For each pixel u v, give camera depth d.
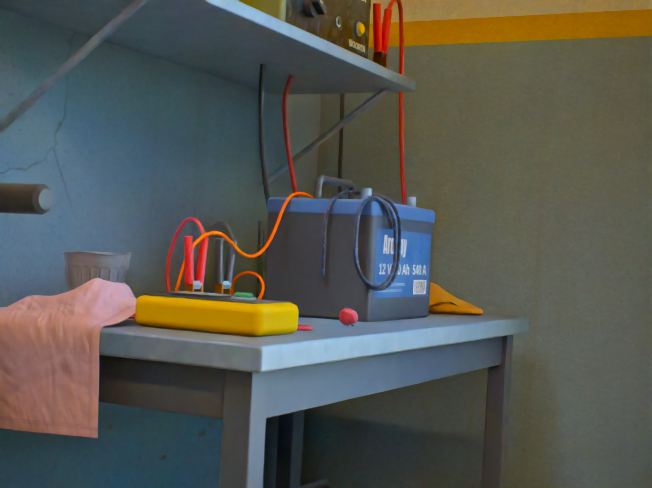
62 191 1.527
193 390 1.115
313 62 1.687
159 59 1.724
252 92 1.991
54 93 1.503
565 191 1.999
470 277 2.078
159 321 1.187
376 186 2.177
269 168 2.060
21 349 1.178
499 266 2.052
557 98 2.012
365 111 2.194
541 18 2.032
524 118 2.040
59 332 1.156
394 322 1.531
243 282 1.990
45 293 1.504
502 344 1.861
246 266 1.998
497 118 2.065
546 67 2.024
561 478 1.982
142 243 1.704
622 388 1.937
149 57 1.700
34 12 1.415
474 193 2.081
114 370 1.163
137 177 1.685
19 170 1.447
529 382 2.017
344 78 1.824
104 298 1.205
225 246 1.929
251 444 1.075
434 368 1.564
